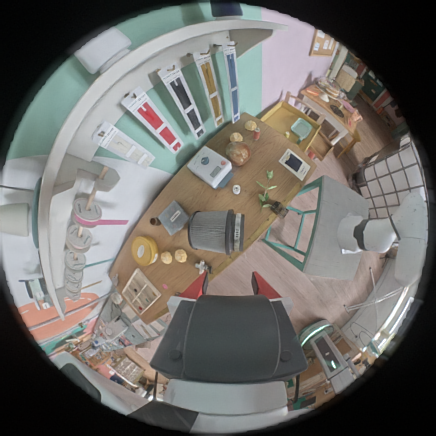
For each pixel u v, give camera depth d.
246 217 0.432
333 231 0.350
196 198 0.470
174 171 0.498
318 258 0.361
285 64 0.228
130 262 0.533
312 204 1.148
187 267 0.469
